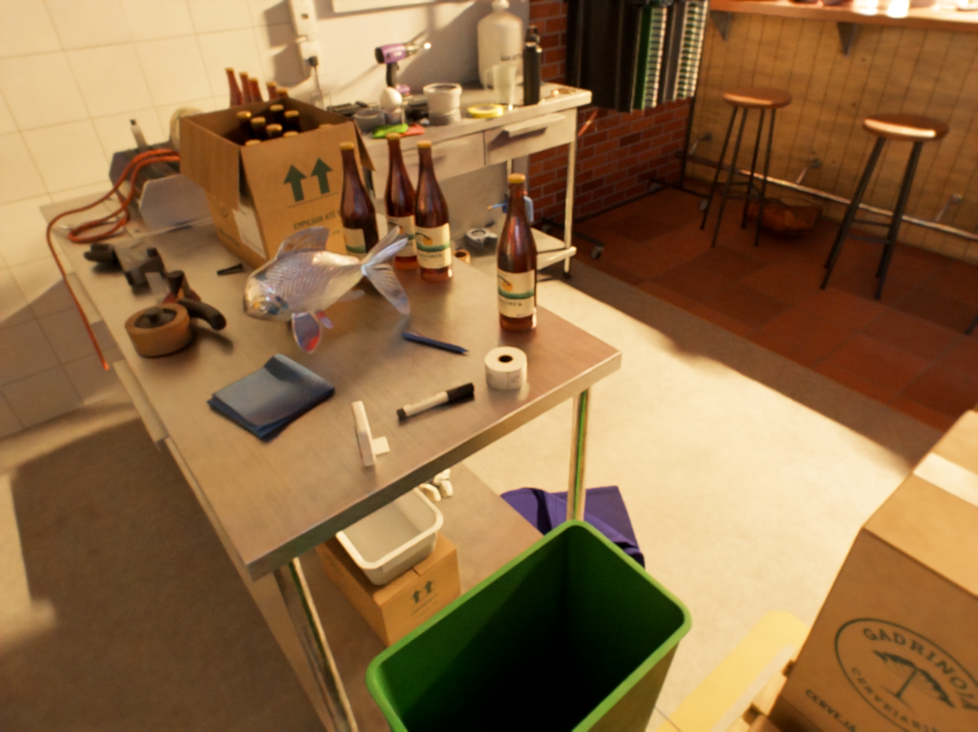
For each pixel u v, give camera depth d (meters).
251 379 1.064
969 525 0.552
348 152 1.319
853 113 3.277
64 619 1.673
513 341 1.156
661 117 3.839
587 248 3.410
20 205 2.004
